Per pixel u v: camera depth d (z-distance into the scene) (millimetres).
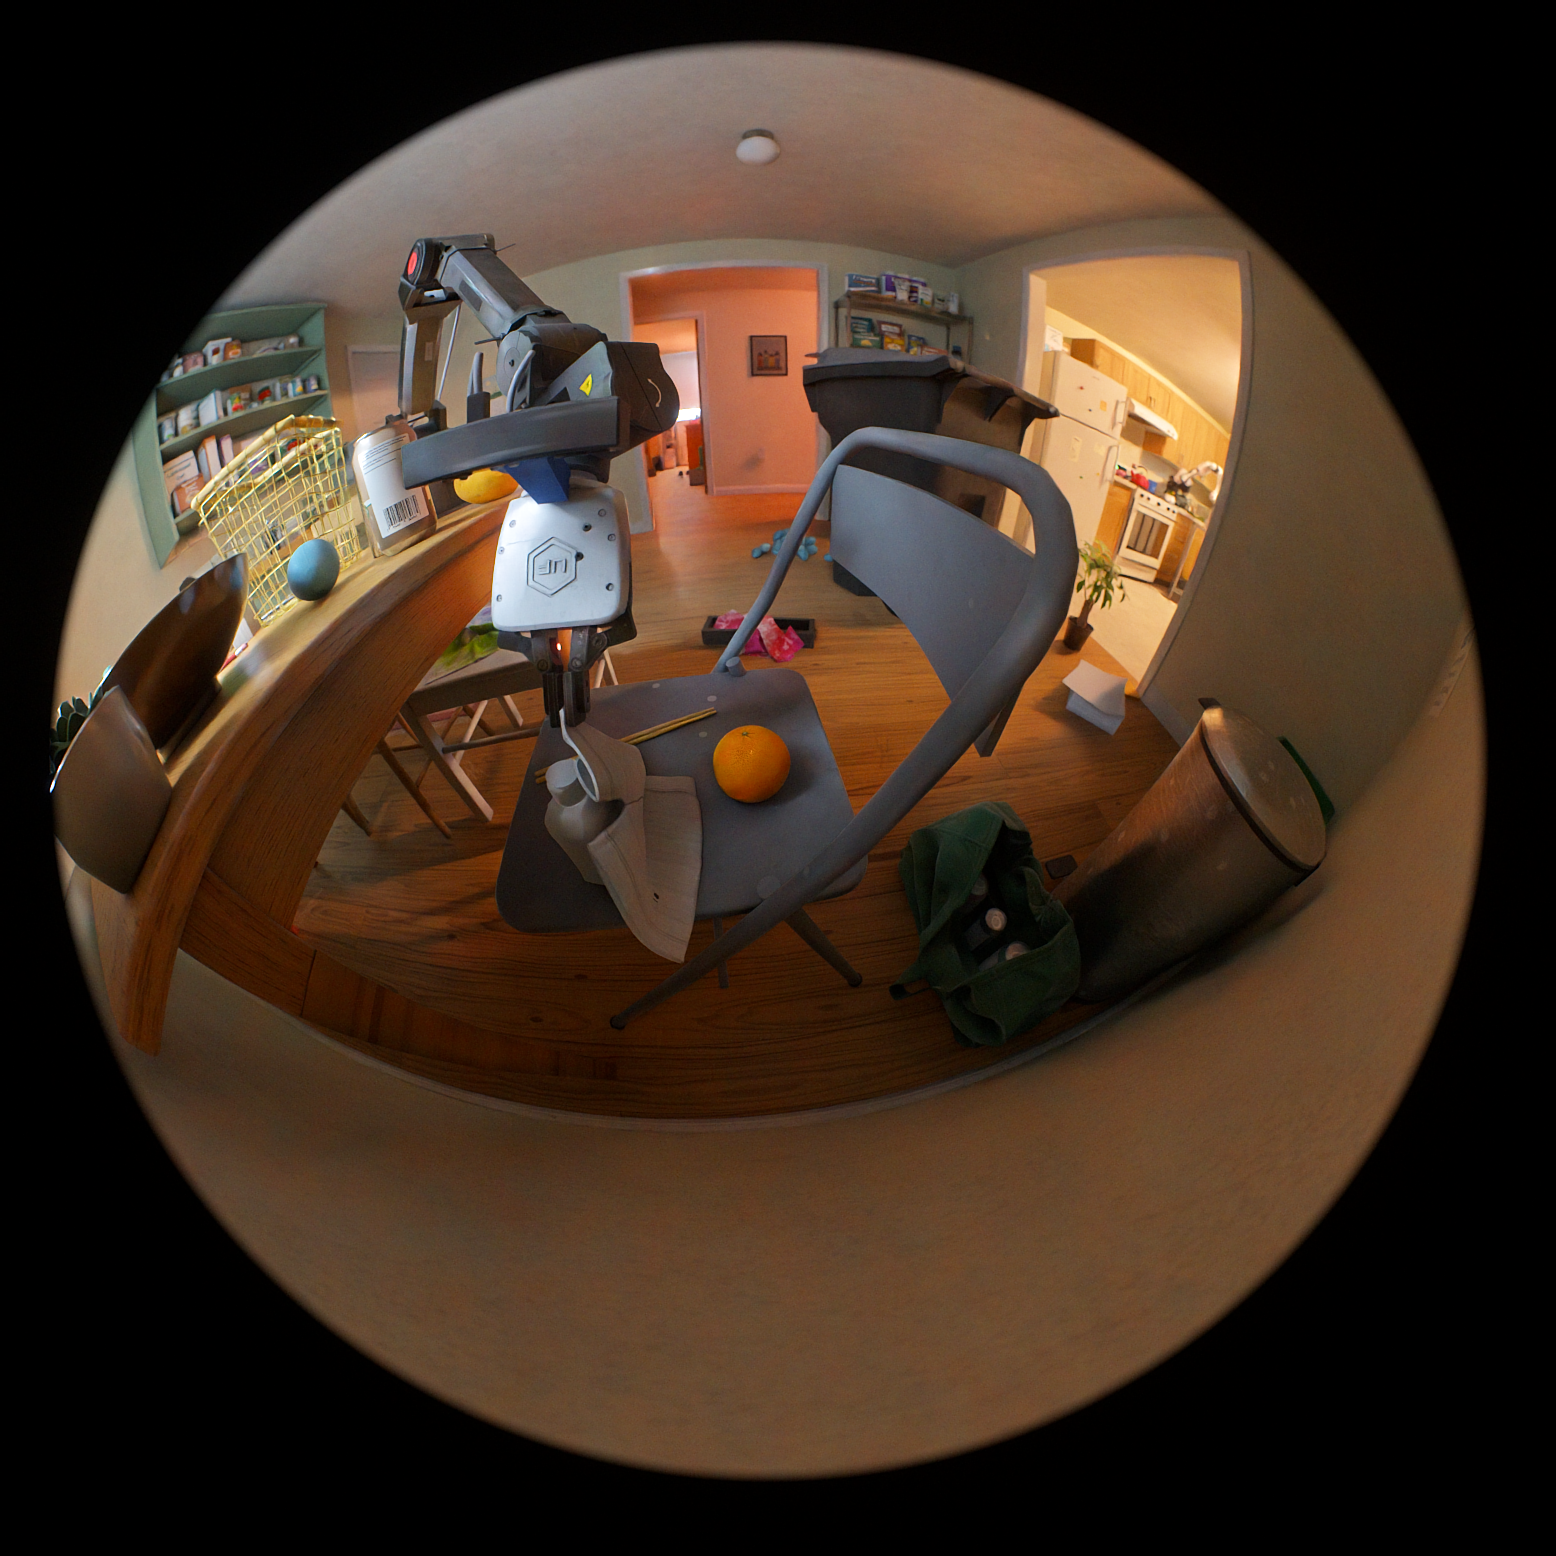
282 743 126
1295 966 93
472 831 914
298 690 110
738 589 1859
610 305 1421
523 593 228
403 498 205
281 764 124
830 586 1878
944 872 651
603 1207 130
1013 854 687
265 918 91
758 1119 474
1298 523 335
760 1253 87
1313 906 144
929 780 201
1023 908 650
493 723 1222
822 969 706
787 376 2852
